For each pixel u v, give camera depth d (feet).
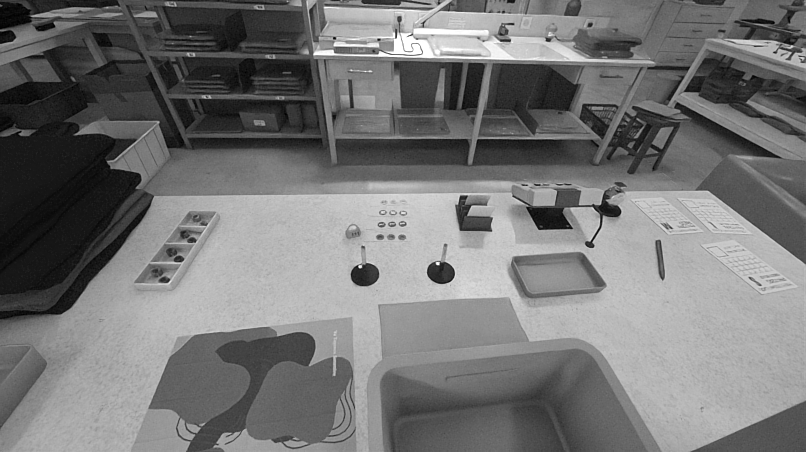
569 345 1.331
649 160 9.607
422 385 1.348
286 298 1.983
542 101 10.724
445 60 6.978
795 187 4.745
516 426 1.493
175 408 1.501
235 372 1.635
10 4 7.396
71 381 1.572
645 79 15.855
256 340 1.768
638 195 2.990
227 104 9.621
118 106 8.078
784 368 1.774
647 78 15.998
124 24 8.308
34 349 1.541
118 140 7.599
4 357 1.570
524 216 2.686
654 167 9.057
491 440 1.446
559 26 8.806
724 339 1.894
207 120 9.266
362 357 1.722
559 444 1.445
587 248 2.427
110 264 2.126
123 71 8.714
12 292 1.489
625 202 2.897
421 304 1.978
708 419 1.561
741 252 2.458
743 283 2.228
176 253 2.195
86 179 2.007
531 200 2.394
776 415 0.898
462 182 8.302
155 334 1.772
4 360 1.583
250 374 1.631
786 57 9.377
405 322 1.880
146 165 7.632
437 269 2.171
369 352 1.745
